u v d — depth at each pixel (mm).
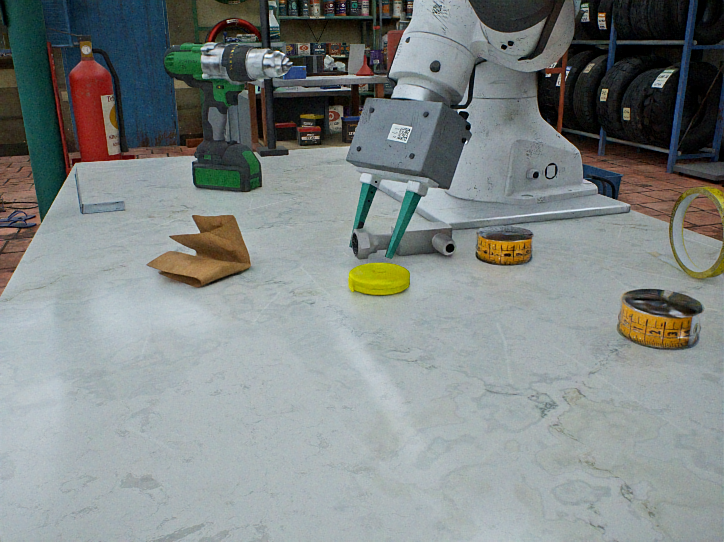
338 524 337
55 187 2209
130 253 770
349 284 643
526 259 717
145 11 6390
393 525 335
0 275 3136
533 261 723
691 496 353
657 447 396
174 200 1021
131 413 439
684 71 4964
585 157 5931
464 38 718
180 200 1020
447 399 451
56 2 5884
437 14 717
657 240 790
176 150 6610
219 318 587
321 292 644
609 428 415
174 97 6708
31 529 336
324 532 331
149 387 472
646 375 479
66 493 363
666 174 5171
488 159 923
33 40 2063
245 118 3939
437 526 334
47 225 892
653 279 665
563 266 706
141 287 663
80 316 595
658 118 5122
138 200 1024
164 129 6771
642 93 5353
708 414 429
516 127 913
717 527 331
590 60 6118
